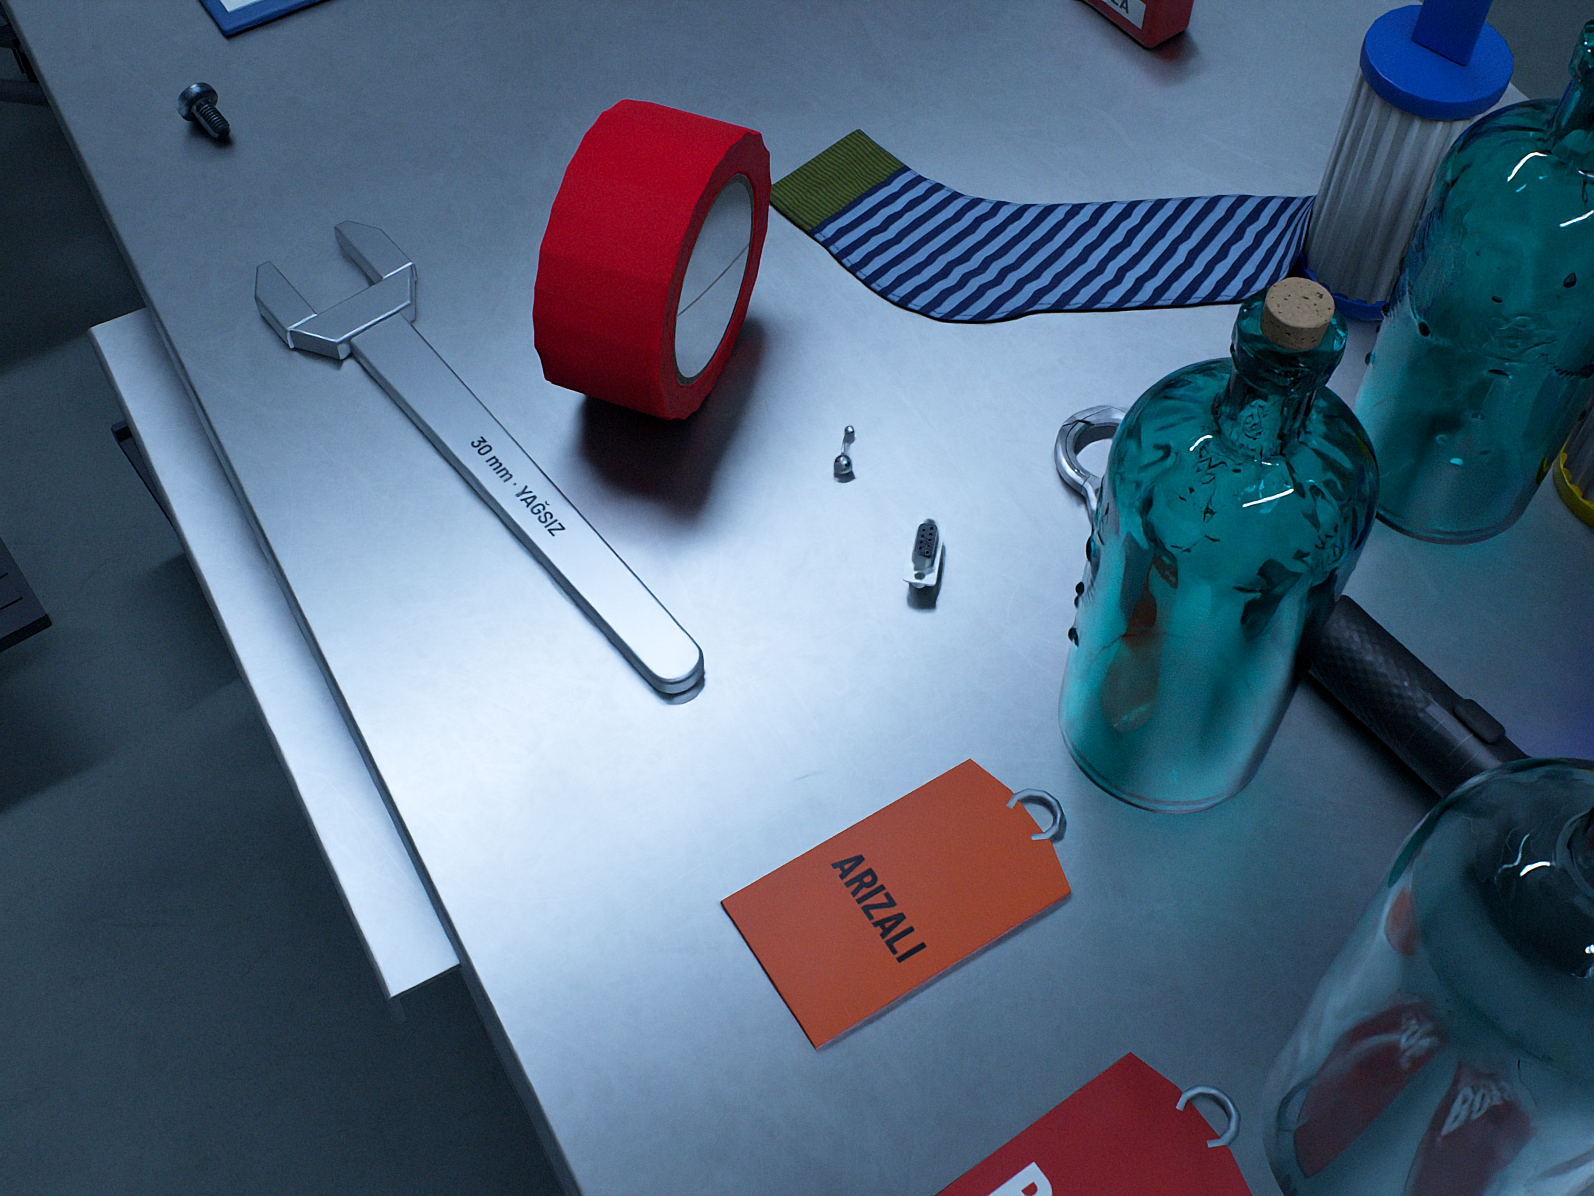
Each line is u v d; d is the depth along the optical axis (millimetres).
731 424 757
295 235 814
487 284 799
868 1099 601
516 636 699
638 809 659
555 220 680
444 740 673
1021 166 843
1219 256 810
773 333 785
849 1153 591
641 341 683
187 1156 1488
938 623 704
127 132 849
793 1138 594
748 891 638
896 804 657
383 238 798
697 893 641
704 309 765
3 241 2049
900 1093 602
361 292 781
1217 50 889
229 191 828
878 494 738
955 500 737
